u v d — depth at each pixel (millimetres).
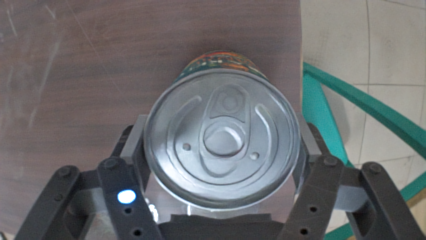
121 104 220
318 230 66
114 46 205
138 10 194
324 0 953
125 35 201
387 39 973
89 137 233
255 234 74
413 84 1025
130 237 67
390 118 407
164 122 118
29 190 262
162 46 203
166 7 193
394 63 1005
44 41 205
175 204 250
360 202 92
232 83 109
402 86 1035
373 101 490
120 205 78
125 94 217
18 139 240
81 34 202
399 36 959
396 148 1140
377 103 474
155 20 196
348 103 1087
